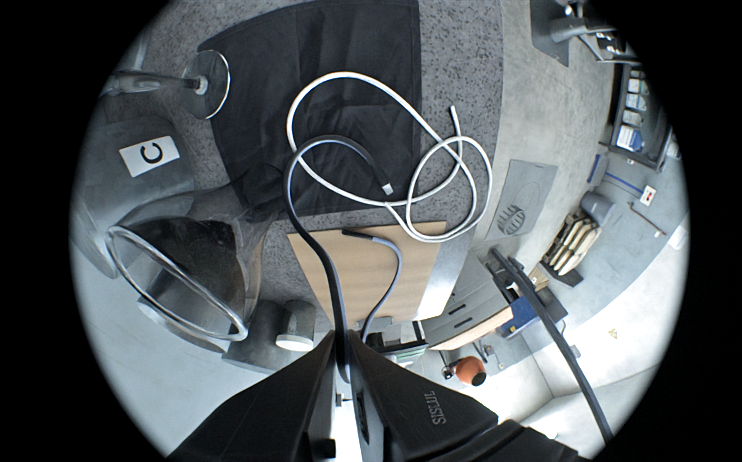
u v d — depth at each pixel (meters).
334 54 0.095
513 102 0.773
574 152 1.011
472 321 1.055
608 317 1.033
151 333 0.094
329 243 0.219
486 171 0.185
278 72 0.095
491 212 1.367
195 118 0.093
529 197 1.305
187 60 0.051
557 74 0.565
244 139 0.123
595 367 0.955
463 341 1.293
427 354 3.424
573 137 0.906
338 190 0.174
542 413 1.308
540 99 0.730
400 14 0.075
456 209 0.216
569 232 1.616
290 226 0.197
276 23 0.064
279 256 0.225
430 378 2.922
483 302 1.078
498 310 0.959
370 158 0.153
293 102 0.115
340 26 0.078
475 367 2.306
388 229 0.218
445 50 0.099
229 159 0.131
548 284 2.543
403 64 0.107
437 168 0.178
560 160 1.072
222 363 0.222
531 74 0.618
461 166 0.179
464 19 0.075
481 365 2.339
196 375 0.144
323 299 0.301
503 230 1.368
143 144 0.052
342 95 0.120
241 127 0.115
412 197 0.196
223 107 0.098
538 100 0.738
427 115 0.141
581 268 1.741
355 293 0.299
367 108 0.129
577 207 1.574
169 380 0.086
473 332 1.121
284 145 0.138
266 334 0.244
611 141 0.719
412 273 0.284
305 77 0.103
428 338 1.219
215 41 0.053
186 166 0.111
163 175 0.082
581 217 1.526
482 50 0.095
